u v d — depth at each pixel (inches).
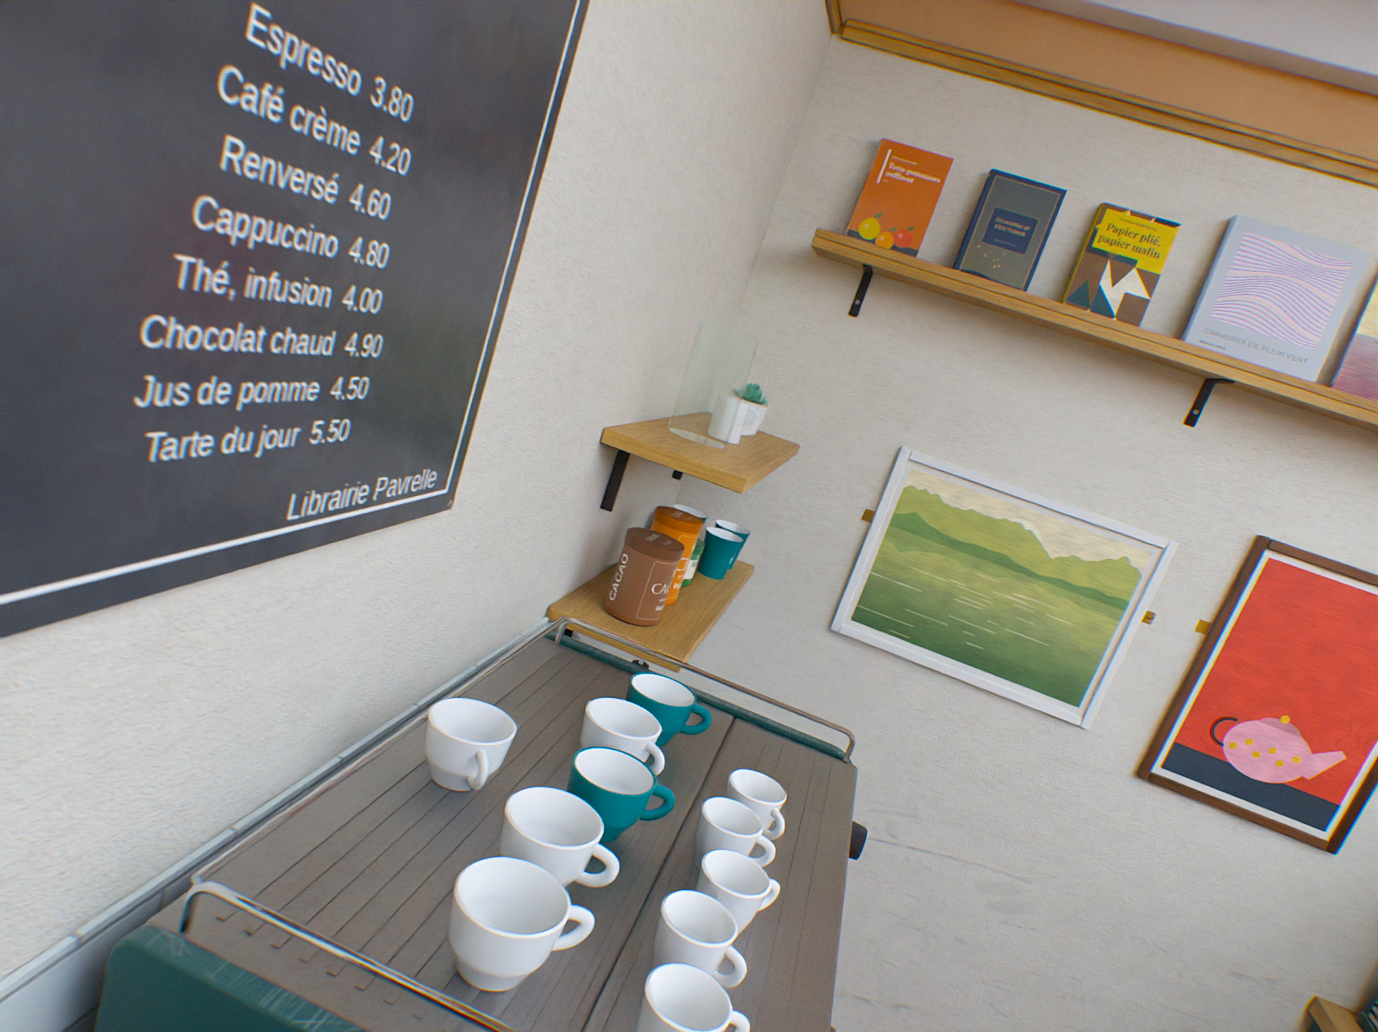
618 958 27.90
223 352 20.72
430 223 26.84
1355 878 75.31
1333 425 69.89
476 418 36.19
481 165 28.35
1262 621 73.19
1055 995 83.18
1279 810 75.43
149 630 22.65
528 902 26.78
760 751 44.60
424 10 22.97
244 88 18.51
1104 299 70.17
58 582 18.68
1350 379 67.35
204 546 22.59
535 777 35.89
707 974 25.05
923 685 81.01
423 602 37.93
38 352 16.33
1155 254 69.40
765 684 84.49
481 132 27.64
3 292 15.30
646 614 57.17
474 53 25.75
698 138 50.02
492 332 33.43
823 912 33.43
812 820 39.71
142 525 20.33
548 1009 24.97
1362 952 76.21
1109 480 74.37
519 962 24.17
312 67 20.07
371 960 22.36
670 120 44.71
